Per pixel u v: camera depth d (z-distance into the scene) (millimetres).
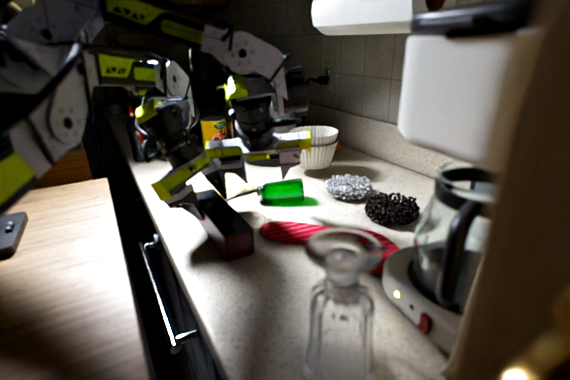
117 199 2183
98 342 401
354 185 769
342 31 728
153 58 524
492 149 294
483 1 691
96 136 1997
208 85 2206
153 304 1871
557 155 97
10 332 426
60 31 473
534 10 257
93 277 511
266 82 560
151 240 1488
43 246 594
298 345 414
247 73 520
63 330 421
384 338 420
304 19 1205
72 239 611
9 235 601
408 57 360
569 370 88
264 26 1461
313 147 844
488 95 286
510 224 112
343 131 1126
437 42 323
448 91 321
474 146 306
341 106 1129
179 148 621
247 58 513
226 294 500
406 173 898
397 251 509
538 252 107
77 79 401
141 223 1842
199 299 493
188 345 958
